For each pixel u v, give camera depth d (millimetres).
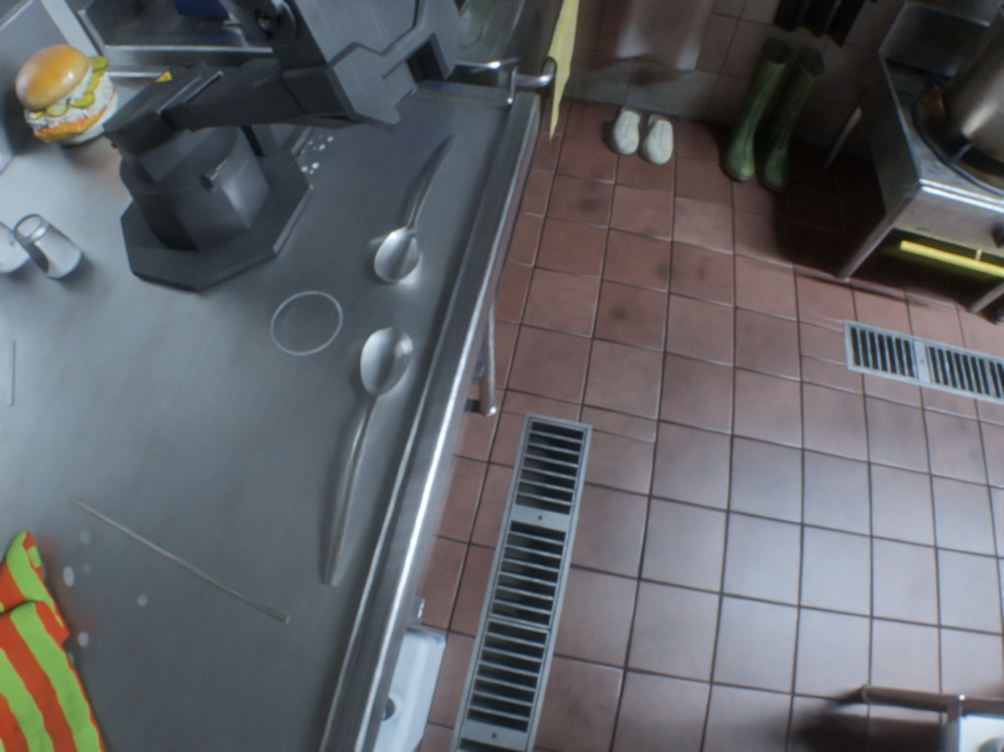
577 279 1514
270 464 410
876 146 1312
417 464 394
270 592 368
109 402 436
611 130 1794
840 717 1001
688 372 1380
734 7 1425
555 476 1277
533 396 1360
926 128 1203
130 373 448
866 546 1164
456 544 1204
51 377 448
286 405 432
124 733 322
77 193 554
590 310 1469
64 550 379
